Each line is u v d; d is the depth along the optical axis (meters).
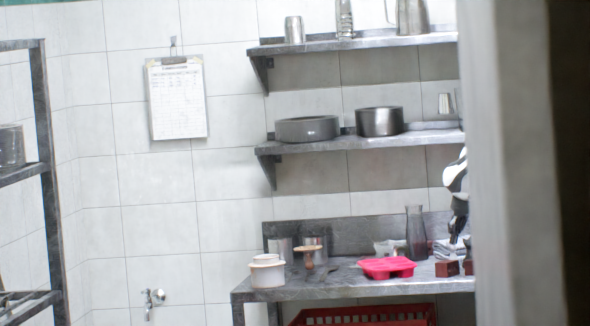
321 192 6.720
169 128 6.754
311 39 6.651
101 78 6.807
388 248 6.466
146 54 6.770
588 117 2.276
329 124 6.460
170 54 6.726
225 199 6.782
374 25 6.621
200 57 6.709
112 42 6.785
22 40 4.710
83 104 6.830
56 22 6.686
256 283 6.135
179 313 6.858
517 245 1.363
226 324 6.834
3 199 5.969
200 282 6.832
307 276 6.231
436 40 6.290
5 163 4.722
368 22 6.624
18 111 6.182
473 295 6.671
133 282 6.874
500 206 1.438
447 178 5.809
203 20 6.721
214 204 6.790
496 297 1.651
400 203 6.677
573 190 2.289
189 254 6.827
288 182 6.736
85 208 6.873
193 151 6.781
